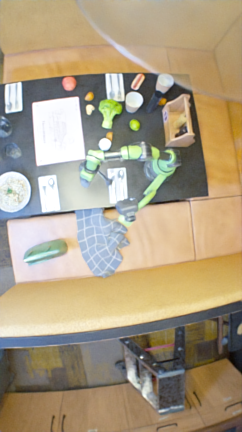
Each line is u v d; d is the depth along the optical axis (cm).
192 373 198.9
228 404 148.3
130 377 178.6
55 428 140.1
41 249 140.2
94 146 132.0
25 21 120.3
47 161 128.1
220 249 175.1
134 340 209.0
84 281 146.9
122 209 87.0
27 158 126.5
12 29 124.7
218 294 100.7
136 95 126.7
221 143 176.2
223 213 175.8
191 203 171.7
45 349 196.9
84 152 131.1
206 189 141.5
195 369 204.4
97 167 93.3
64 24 131.1
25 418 148.6
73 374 200.1
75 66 160.7
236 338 137.7
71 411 160.5
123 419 149.8
